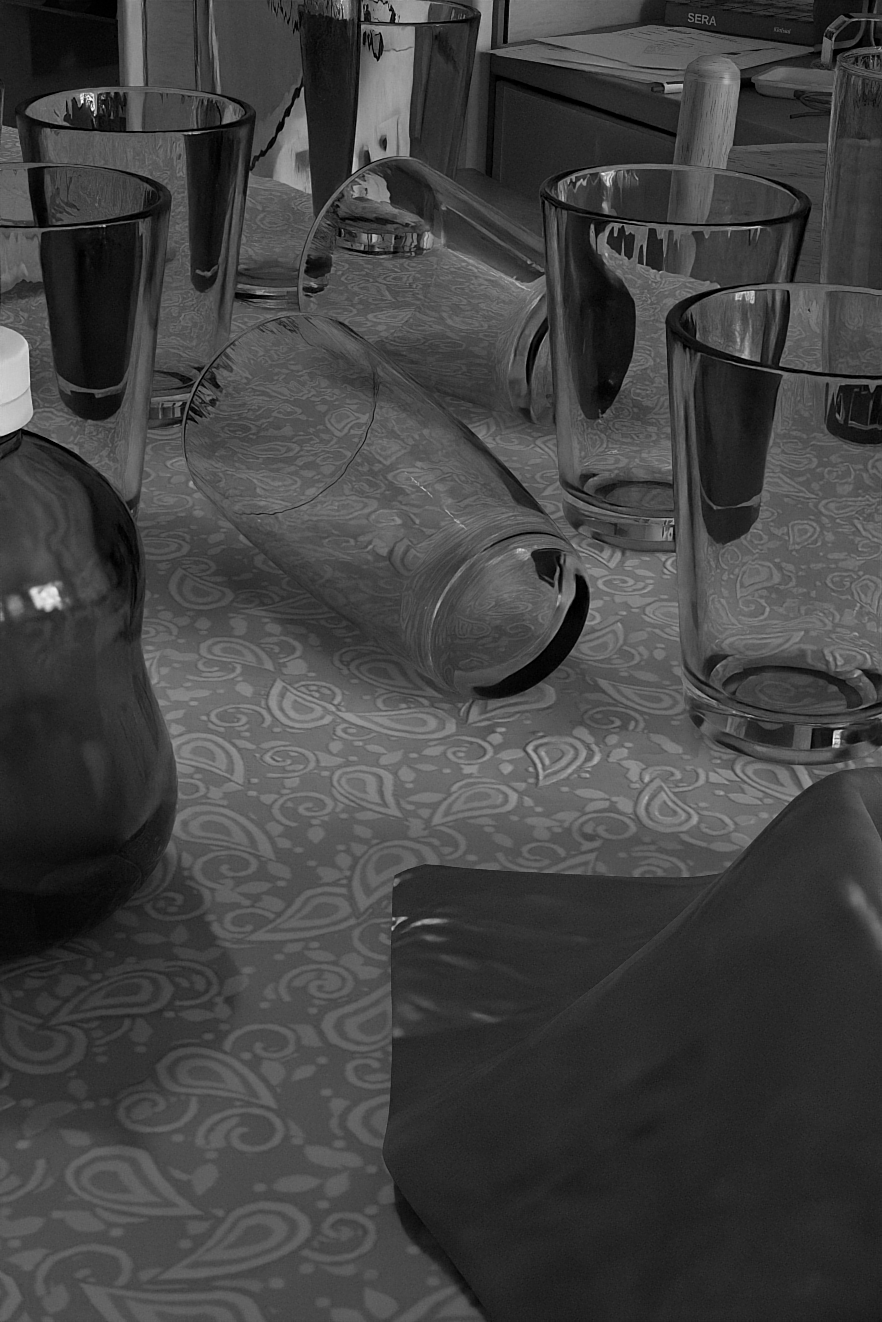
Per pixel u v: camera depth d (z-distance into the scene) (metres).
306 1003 0.484
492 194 2.063
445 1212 0.404
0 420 0.458
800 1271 0.332
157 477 0.787
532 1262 0.389
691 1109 0.379
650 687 0.640
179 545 0.728
